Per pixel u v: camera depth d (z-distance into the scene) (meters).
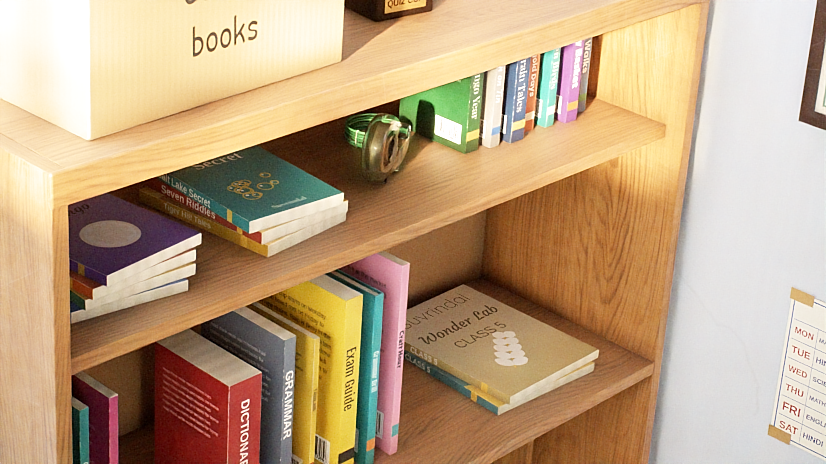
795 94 2.141
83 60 1.523
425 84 1.795
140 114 1.586
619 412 2.404
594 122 2.215
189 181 1.871
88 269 1.666
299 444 1.995
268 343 1.914
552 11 1.967
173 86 1.606
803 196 2.169
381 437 2.094
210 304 1.715
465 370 2.237
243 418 1.879
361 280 2.049
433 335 2.315
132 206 1.792
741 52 2.181
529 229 2.438
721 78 2.212
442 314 2.369
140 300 1.703
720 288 2.295
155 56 1.578
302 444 1.991
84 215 1.766
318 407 2.021
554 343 2.317
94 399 1.728
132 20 1.544
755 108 2.187
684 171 2.238
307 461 1.992
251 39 1.664
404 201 1.962
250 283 1.759
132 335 1.651
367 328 1.998
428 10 1.933
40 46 1.561
